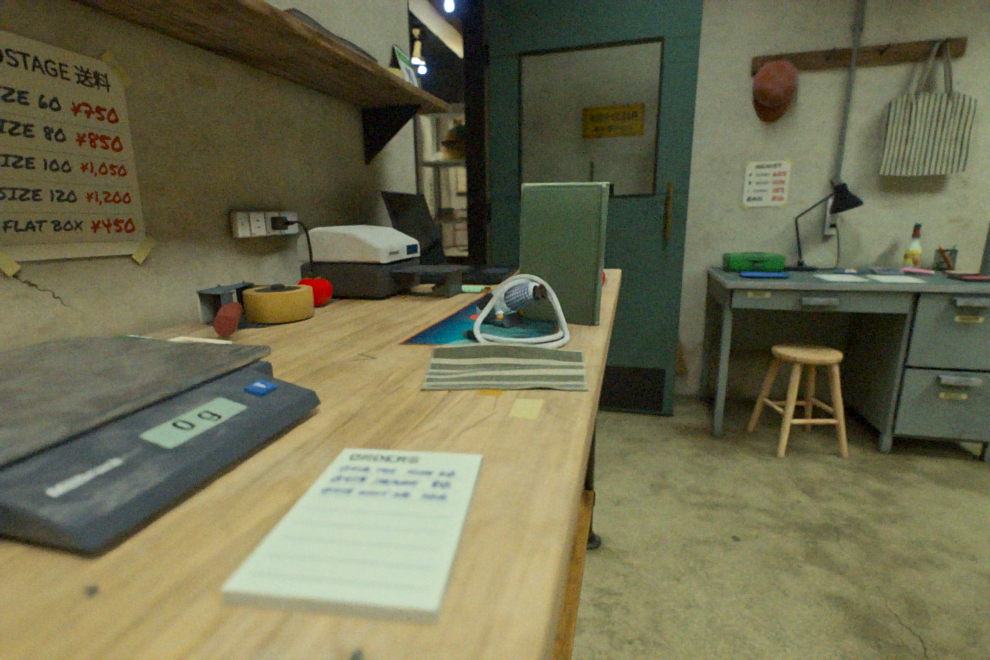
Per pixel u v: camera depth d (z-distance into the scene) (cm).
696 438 242.1
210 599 24.0
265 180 106.4
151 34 80.0
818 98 246.7
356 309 96.7
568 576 123.9
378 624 22.3
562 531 28.5
